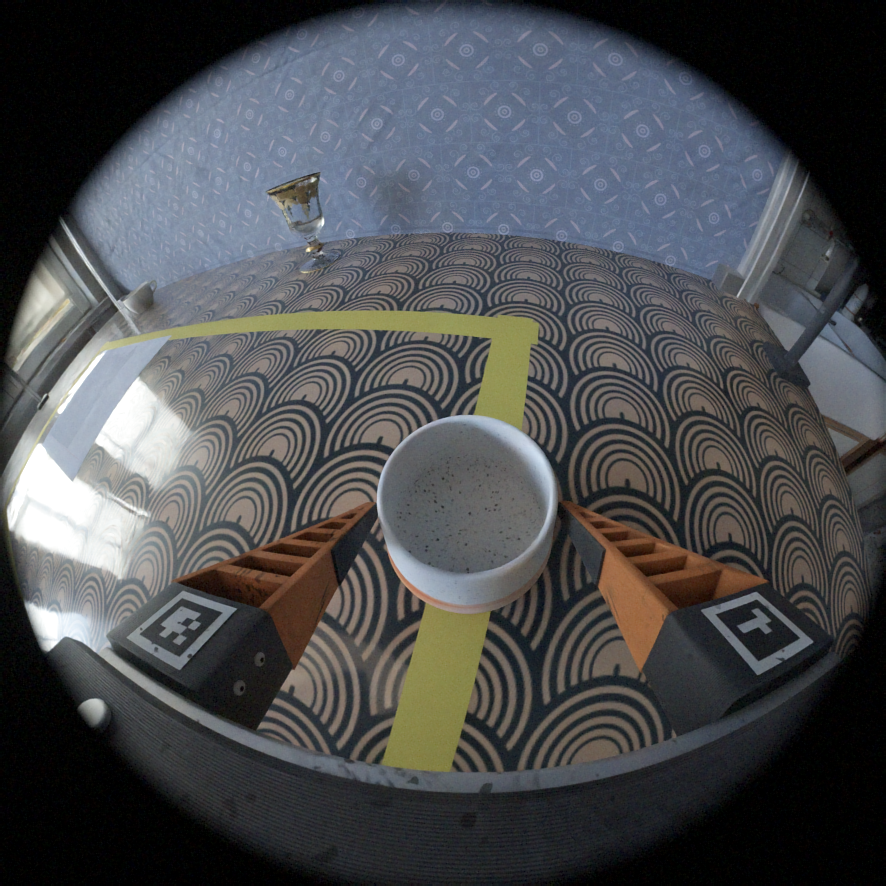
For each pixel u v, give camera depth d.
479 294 0.298
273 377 0.255
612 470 0.180
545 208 0.348
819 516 0.133
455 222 0.403
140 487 0.200
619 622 0.060
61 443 0.267
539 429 0.200
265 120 0.249
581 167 0.278
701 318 0.271
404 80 0.209
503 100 0.221
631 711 0.103
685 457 0.179
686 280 0.326
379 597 0.150
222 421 0.232
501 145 0.280
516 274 0.322
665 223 0.299
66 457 0.244
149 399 0.273
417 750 0.104
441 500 0.171
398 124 0.270
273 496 0.187
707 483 0.166
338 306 0.311
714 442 0.183
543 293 0.295
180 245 0.471
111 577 0.151
